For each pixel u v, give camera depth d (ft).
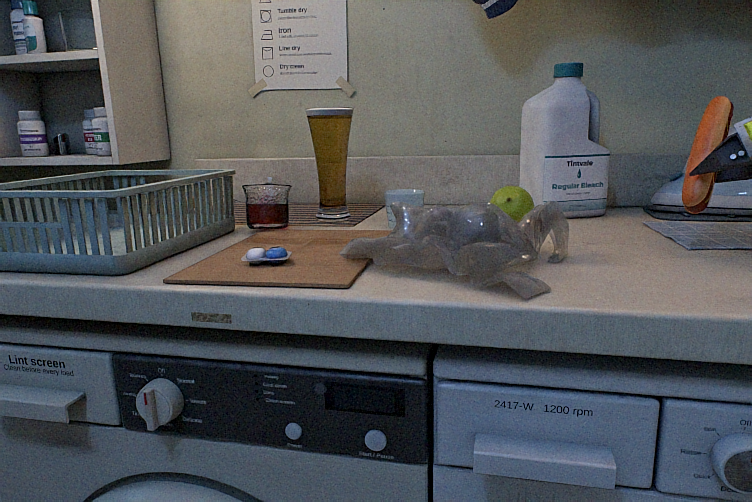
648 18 3.243
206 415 2.119
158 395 2.057
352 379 1.934
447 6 3.487
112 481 2.332
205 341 2.066
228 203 2.985
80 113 4.268
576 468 1.694
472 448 1.885
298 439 2.045
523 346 1.688
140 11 3.787
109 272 2.115
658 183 3.379
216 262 2.227
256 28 3.797
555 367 1.771
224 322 1.921
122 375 2.171
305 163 3.884
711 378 1.667
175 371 2.105
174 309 1.959
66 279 2.098
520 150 3.231
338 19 3.653
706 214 3.040
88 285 2.031
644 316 1.584
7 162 3.844
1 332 2.277
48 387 2.277
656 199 3.145
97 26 3.442
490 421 1.846
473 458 1.770
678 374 1.697
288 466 2.100
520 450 1.762
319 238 2.648
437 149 3.707
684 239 2.457
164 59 4.020
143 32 3.824
